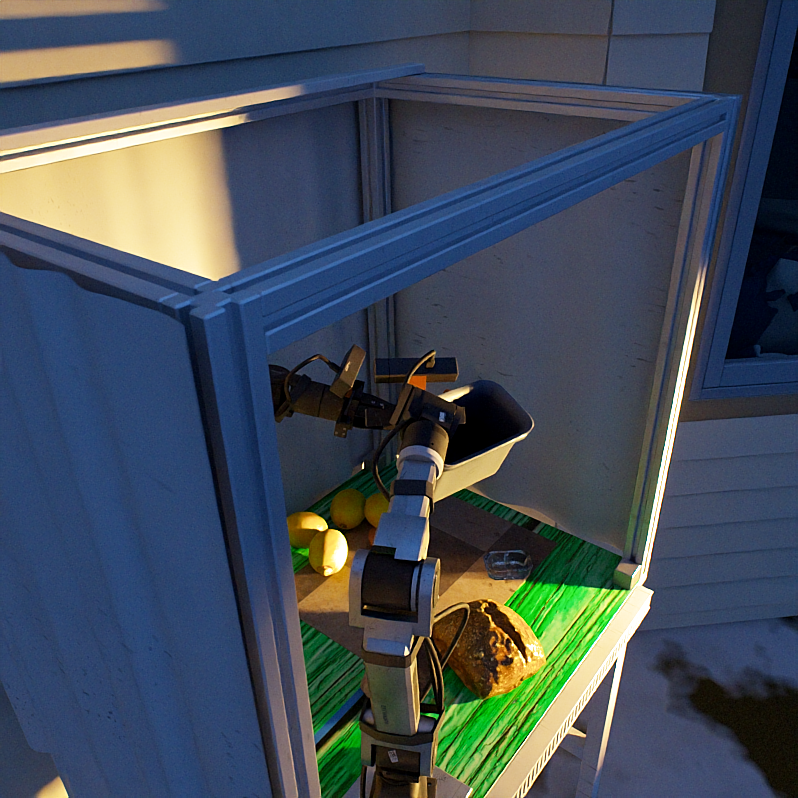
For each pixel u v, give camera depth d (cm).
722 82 150.6
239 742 58.5
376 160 138.6
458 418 96.9
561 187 68.7
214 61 115.1
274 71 125.4
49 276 46.0
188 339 41.9
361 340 159.8
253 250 127.7
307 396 122.9
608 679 154.6
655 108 104.5
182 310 40.9
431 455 90.3
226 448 43.4
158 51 107.6
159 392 43.2
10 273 49.3
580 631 129.1
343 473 167.8
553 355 138.9
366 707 94.3
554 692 118.4
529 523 154.6
